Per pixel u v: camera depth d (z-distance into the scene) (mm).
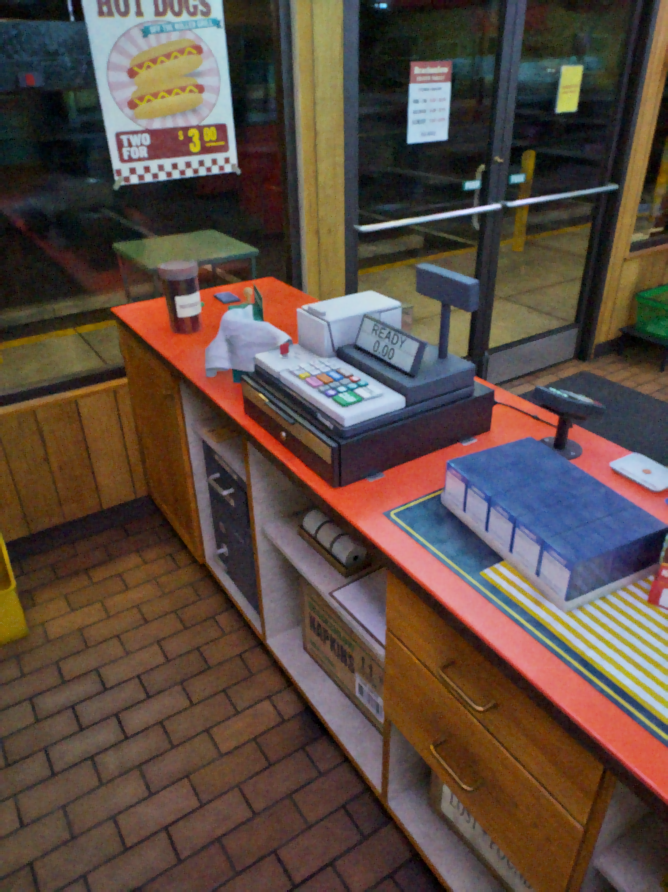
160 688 2047
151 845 1639
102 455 2596
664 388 3804
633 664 945
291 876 1572
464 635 1037
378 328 1462
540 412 1615
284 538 1782
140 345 2190
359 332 1513
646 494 1310
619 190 3631
